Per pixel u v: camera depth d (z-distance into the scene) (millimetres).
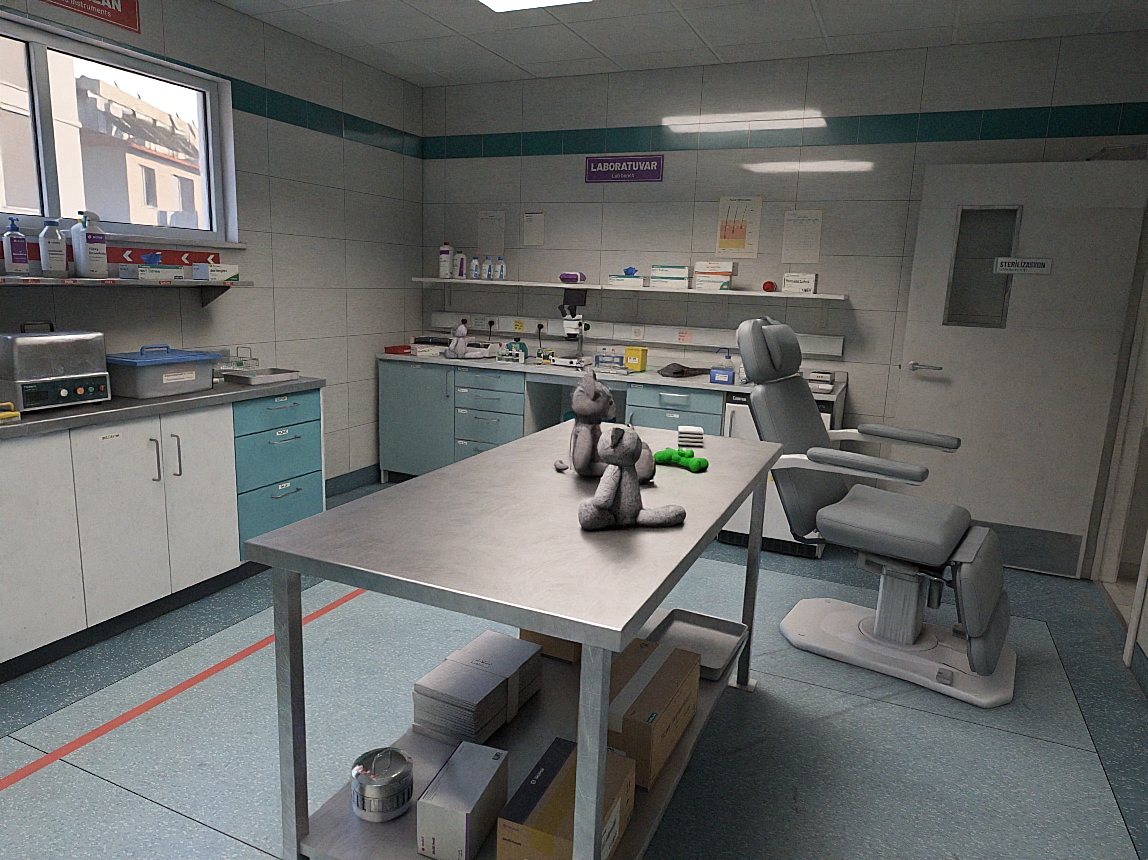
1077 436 3788
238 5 3714
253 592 3369
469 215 5226
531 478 2029
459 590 1293
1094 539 3869
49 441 2568
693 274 4495
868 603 3501
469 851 1560
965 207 3838
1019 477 3927
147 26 3378
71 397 2718
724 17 3624
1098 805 2166
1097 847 2000
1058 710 2656
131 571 2903
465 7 3622
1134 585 3845
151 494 2945
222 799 2056
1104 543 3854
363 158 4757
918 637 3015
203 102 3823
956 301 4079
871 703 2656
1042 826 2072
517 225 5087
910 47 3965
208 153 3871
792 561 4000
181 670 2700
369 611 3224
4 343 2536
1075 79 3712
